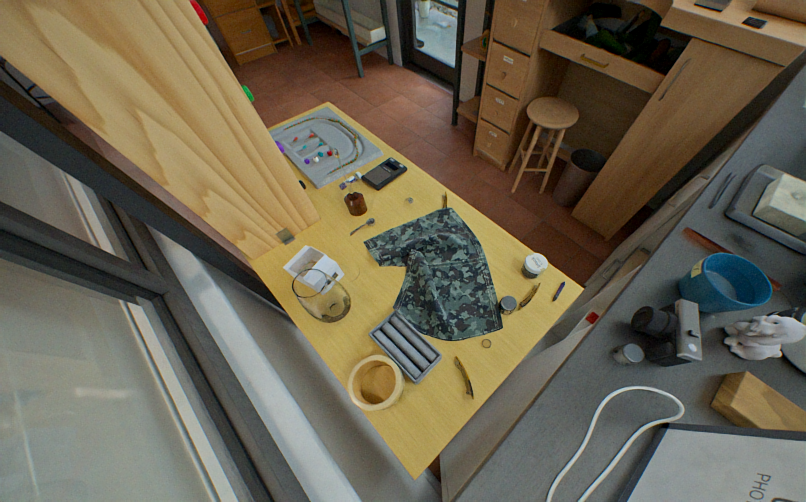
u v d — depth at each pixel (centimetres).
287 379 53.5
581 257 147.8
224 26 219.3
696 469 27.8
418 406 41.3
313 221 57.3
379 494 49.8
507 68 130.8
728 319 44.2
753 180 59.4
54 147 33.6
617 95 138.8
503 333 46.9
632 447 35.5
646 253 95.7
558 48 111.7
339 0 249.0
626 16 118.4
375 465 59.4
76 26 23.8
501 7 115.8
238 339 46.9
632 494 31.9
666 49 103.5
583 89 148.2
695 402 38.2
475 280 51.5
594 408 37.7
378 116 207.7
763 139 66.9
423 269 49.9
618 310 44.7
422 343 43.3
